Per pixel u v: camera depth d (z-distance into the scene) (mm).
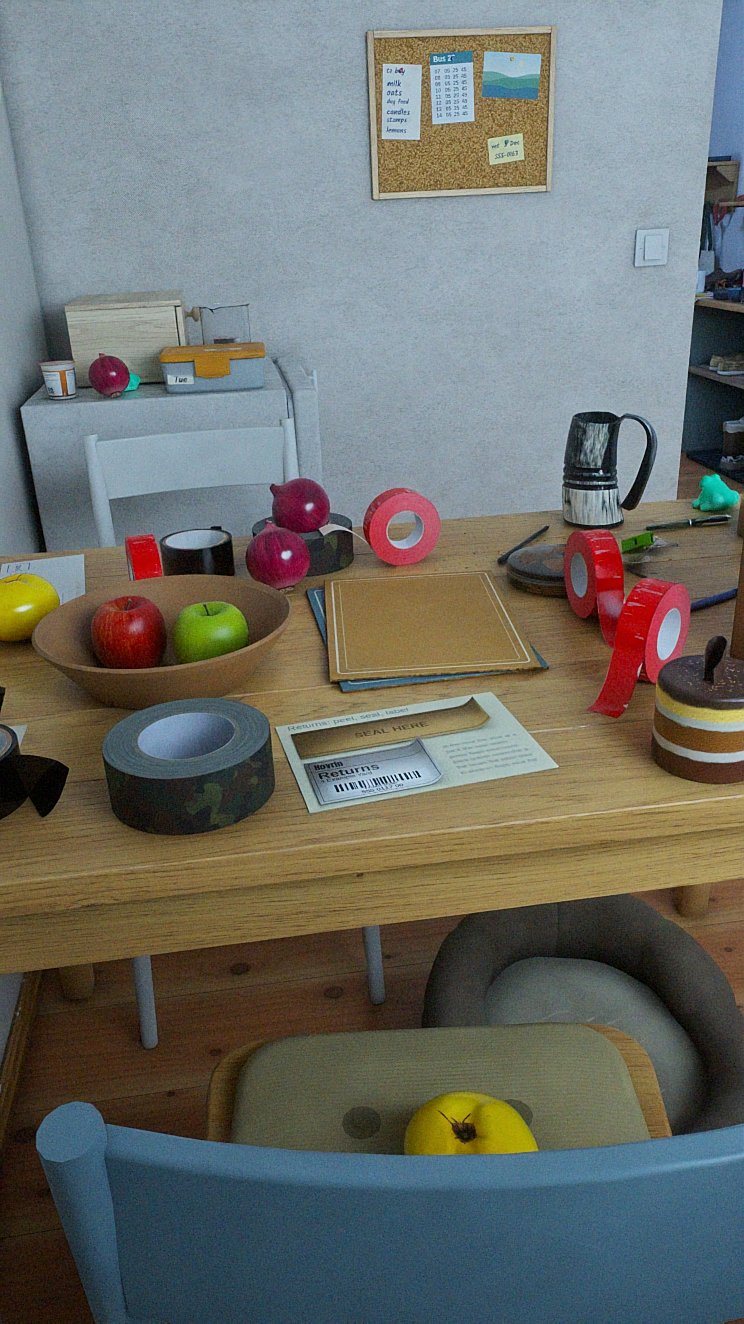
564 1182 347
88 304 2034
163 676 874
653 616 892
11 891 702
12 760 773
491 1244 358
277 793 793
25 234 2260
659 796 765
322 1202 354
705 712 754
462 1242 358
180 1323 398
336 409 2559
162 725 812
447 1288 369
